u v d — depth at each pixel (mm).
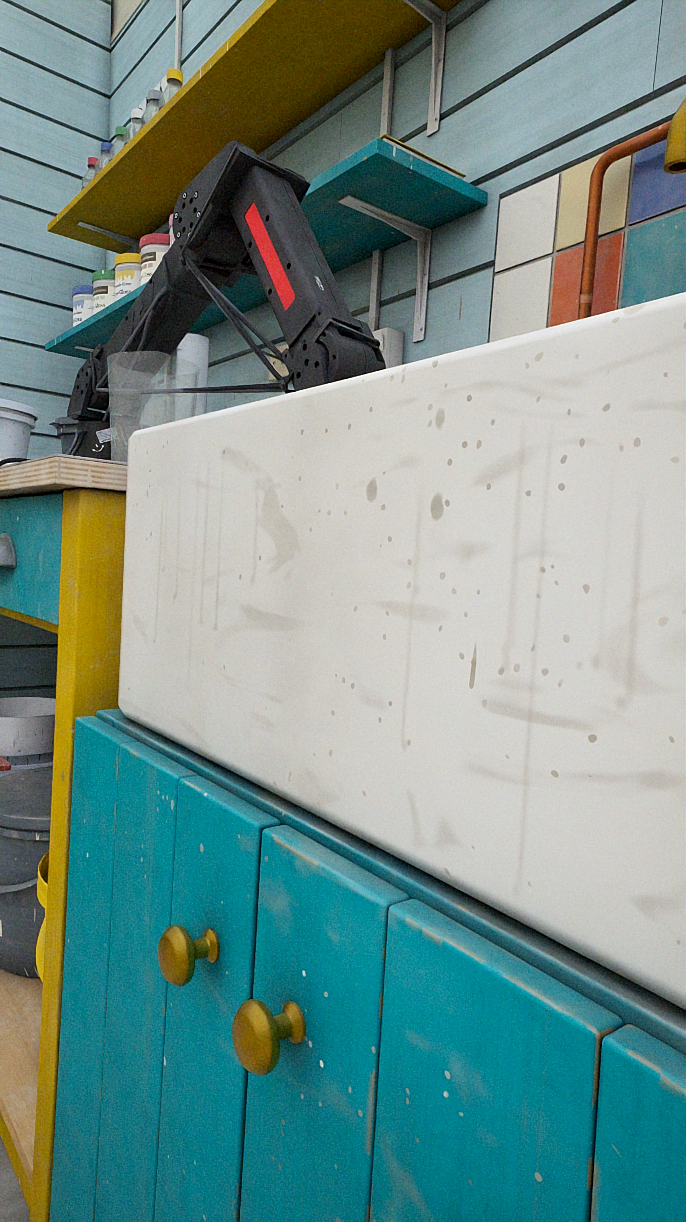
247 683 494
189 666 560
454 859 347
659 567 270
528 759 314
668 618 267
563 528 302
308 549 441
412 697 370
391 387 384
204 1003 493
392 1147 349
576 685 296
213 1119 481
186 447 566
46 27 2104
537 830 311
